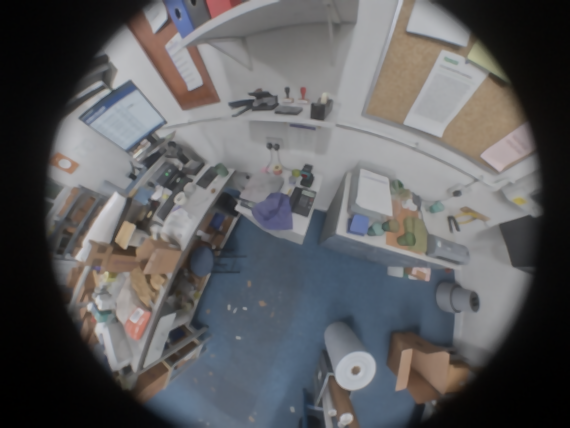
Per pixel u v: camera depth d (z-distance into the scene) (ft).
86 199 4.400
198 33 0.464
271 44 0.954
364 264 4.023
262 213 2.519
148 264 1.169
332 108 1.281
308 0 0.297
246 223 5.151
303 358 2.626
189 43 0.541
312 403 1.581
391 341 2.488
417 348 1.667
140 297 1.134
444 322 2.343
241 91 1.696
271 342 2.940
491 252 1.915
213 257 2.639
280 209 2.472
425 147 1.365
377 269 3.870
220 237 3.939
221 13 0.356
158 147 1.946
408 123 1.203
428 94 0.796
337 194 3.414
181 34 0.451
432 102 0.835
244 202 2.640
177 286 3.249
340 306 3.416
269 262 4.331
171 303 2.707
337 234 2.177
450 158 1.229
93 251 0.814
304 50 0.960
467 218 1.859
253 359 2.619
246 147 3.205
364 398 1.635
